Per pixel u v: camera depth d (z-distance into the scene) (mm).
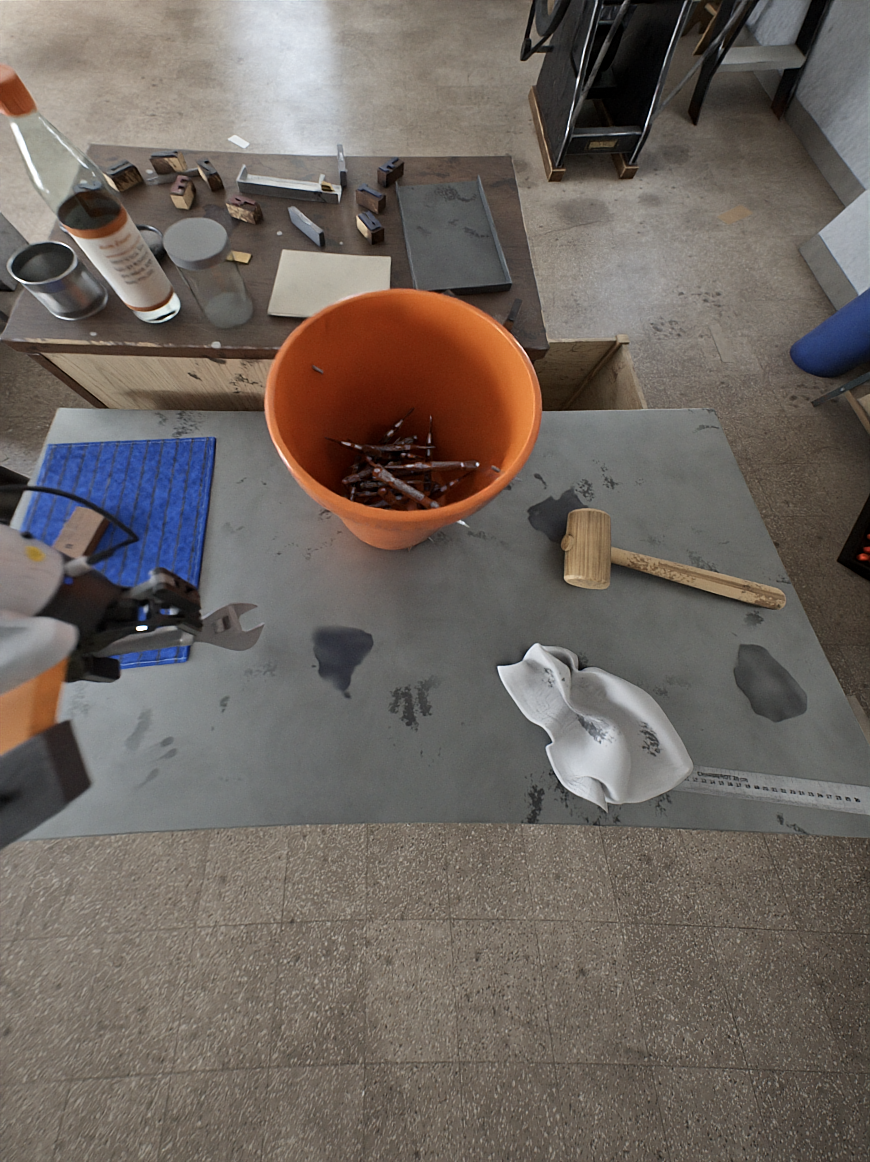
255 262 635
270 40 2987
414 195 703
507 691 476
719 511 575
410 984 1019
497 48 2980
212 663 485
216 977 1022
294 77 2802
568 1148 931
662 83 2126
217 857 1108
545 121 2486
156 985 1018
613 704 456
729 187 2341
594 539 496
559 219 2245
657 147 2502
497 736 457
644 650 498
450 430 501
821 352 1732
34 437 1638
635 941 1057
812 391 1768
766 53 2486
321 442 463
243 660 487
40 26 2962
